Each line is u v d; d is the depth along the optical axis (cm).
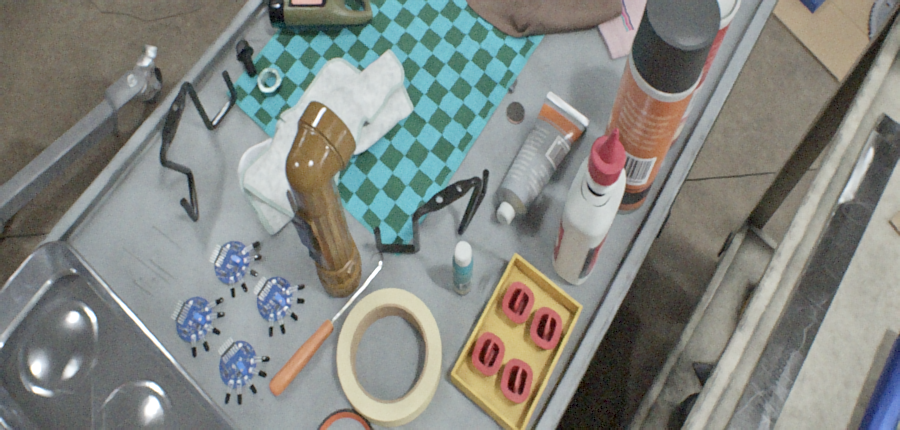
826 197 74.8
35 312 69.1
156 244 72.9
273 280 71.0
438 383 67.6
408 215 73.9
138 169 76.1
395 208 74.2
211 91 79.8
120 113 179.1
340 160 54.9
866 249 72.6
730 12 60.6
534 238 73.1
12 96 181.0
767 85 182.0
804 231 73.3
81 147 166.4
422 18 83.1
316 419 66.4
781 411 66.6
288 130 74.7
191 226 73.7
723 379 66.5
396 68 79.7
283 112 78.5
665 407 126.9
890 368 65.5
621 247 72.8
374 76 78.7
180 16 190.3
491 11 82.6
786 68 183.9
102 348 67.7
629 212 73.7
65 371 66.9
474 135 77.4
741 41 80.8
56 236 71.9
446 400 67.1
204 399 63.4
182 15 190.4
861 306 70.4
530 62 81.1
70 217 72.7
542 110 77.8
